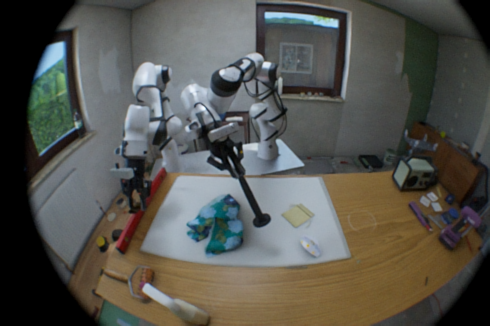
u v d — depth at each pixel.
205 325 0.332
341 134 2.472
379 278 0.452
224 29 1.754
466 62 1.116
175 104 2.207
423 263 0.441
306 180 0.993
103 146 1.492
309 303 0.417
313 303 0.415
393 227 0.653
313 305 0.408
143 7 1.440
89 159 1.255
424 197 0.780
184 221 0.710
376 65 1.942
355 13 1.602
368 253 0.561
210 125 0.520
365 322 0.312
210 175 1.020
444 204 0.702
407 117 2.308
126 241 0.542
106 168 1.538
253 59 0.717
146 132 0.491
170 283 0.444
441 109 1.889
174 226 0.677
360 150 2.613
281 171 1.170
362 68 1.981
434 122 2.092
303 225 0.719
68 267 0.597
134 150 0.444
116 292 0.331
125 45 1.584
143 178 0.473
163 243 0.590
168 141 0.991
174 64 1.930
